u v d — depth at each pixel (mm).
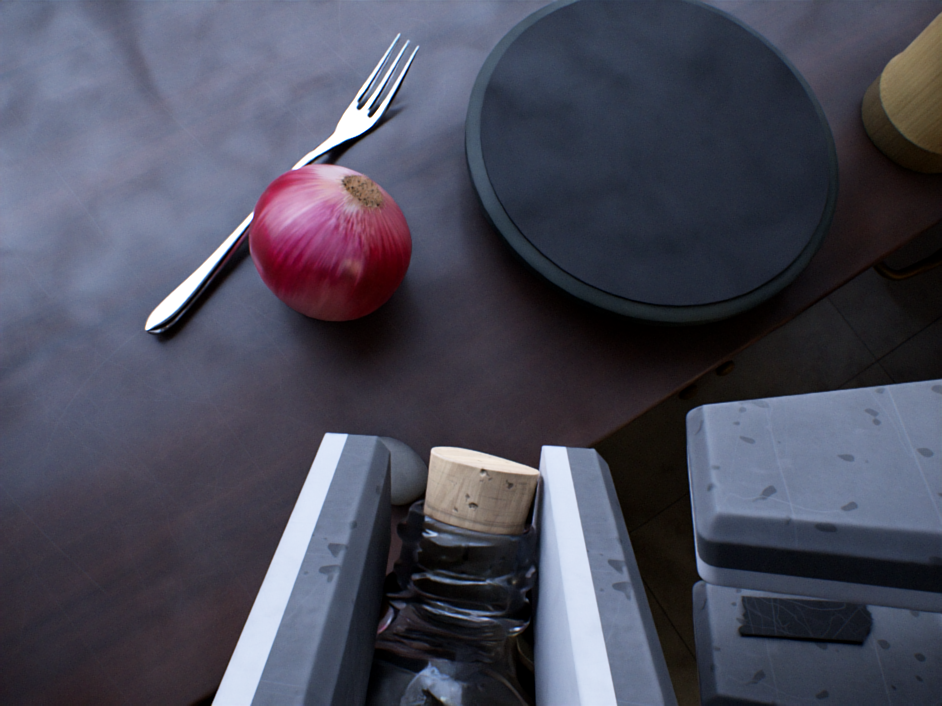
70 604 300
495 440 338
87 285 342
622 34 375
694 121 363
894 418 76
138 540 310
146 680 294
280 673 60
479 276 363
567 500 86
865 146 411
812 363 1287
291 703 57
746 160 358
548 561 85
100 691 291
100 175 360
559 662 72
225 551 312
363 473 89
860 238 392
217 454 324
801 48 428
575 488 88
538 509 99
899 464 71
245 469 323
